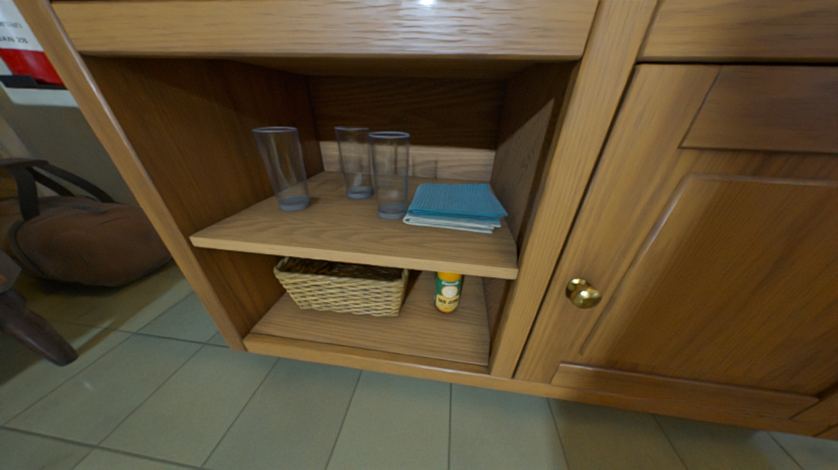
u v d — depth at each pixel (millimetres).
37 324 464
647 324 313
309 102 612
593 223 252
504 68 392
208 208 380
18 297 440
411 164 669
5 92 737
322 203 482
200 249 373
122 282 713
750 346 309
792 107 185
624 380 373
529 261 287
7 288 426
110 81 261
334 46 205
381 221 416
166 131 316
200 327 606
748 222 233
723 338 308
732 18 166
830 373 314
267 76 472
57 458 381
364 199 509
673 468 391
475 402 470
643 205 236
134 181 305
